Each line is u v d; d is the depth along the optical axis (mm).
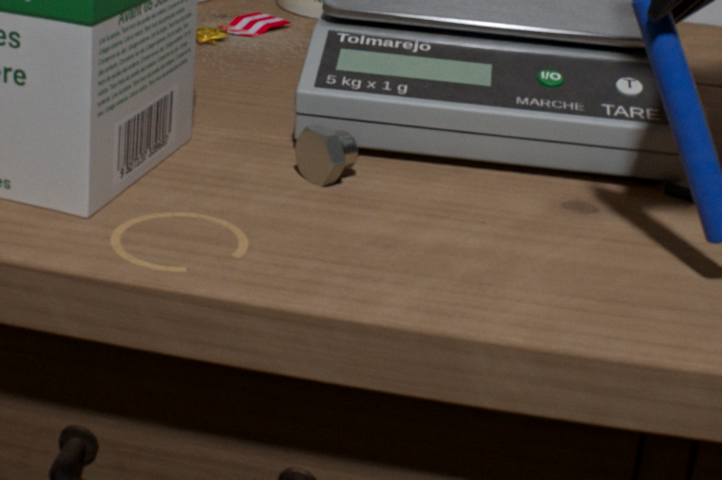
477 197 637
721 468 518
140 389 562
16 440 583
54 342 565
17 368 573
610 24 737
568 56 708
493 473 538
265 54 864
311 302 510
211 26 925
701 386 479
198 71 813
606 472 528
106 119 575
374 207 614
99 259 532
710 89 863
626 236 600
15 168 578
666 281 553
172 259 538
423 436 540
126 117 596
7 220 562
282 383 547
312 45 710
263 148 683
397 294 523
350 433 547
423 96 671
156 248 548
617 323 510
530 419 529
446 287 533
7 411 580
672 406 483
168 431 565
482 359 494
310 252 557
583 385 488
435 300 520
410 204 621
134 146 611
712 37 1013
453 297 524
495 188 651
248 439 558
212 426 560
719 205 536
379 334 500
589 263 567
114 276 518
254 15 945
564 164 666
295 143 694
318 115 676
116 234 558
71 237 551
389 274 541
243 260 543
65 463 552
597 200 644
